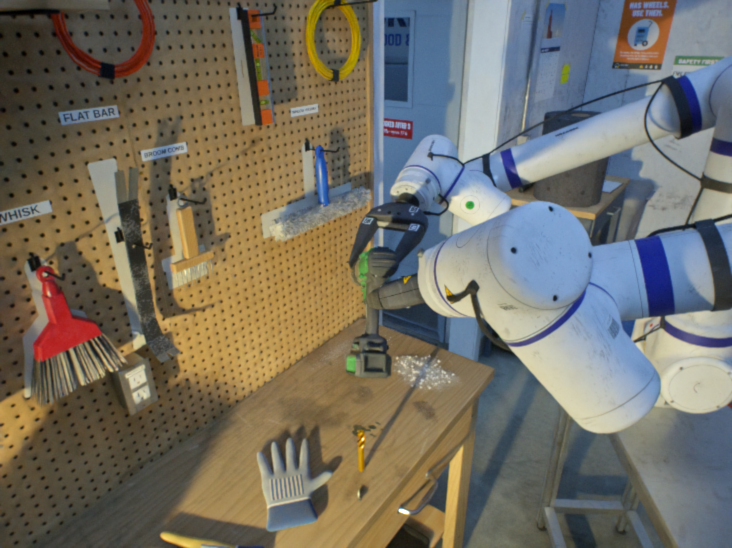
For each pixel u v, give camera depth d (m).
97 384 1.008
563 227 0.452
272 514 1.021
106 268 0.961
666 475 1.162
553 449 1.784
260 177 1.214
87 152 0.879
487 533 1.948
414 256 3.093
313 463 1.157
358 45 1.330
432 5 2.464
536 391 2.699
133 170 0.872
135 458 1.130
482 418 2.517
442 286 0.547
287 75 1.200
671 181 3.221
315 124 1.320
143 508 1.052
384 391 1.383
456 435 1.381
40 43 0.781
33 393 0.885
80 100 0.848
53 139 0.830
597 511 1.892
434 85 2.610
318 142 1.347
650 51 3.037
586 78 3.306
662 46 2.994
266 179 1.231
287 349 1.468
